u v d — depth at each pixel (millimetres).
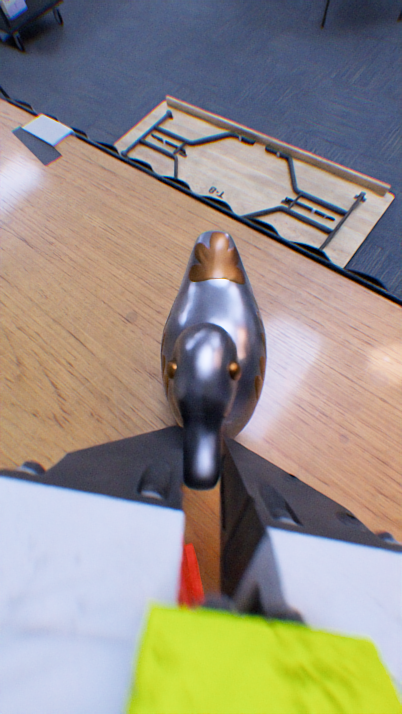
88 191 283
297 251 245
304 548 52
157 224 260
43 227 271
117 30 2385
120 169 290
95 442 197
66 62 2282
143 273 243
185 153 1760
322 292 222
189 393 88
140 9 2472
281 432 189
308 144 1736
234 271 154
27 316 238
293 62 2029
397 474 175
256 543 59
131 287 239
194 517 176
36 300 243
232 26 2257
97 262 251
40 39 2442
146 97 2035
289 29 2175
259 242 244
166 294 234
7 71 2311
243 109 1900
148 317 228
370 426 186
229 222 254
